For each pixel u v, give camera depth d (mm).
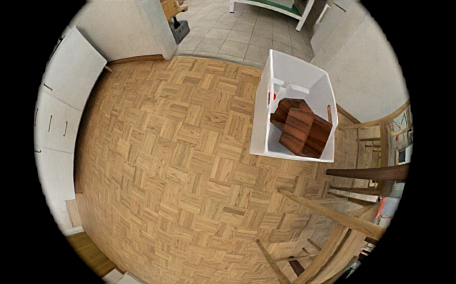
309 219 495
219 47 750
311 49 778
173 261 439
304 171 566
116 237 442
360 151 562
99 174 567
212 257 462
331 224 456
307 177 557
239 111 641
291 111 395
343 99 504
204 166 587
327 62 352
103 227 447
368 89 270
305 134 309
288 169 573
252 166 582
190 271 417
